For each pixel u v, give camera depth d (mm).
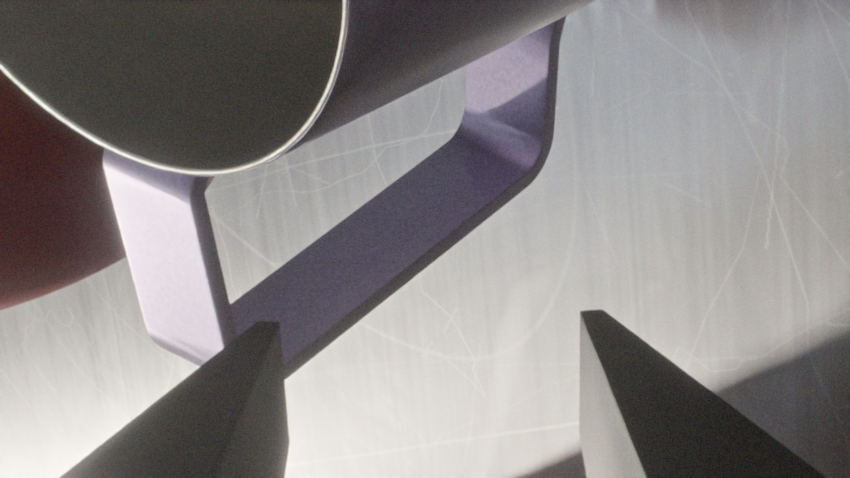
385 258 302
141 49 274
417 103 365
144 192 264
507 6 245
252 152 250
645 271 349
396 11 227
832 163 320
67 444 464
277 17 287
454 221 308
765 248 333
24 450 475
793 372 339
